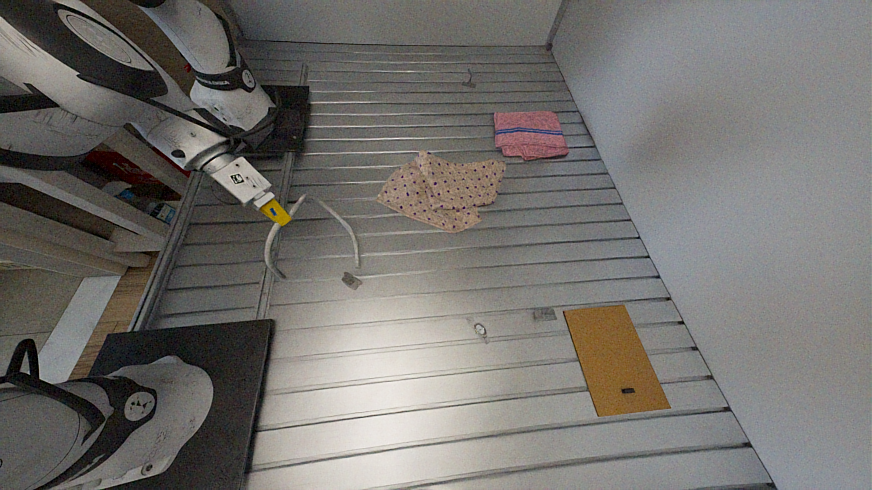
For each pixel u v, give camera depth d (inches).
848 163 14.85
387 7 34.99
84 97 10.33
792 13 16.65
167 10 19.32
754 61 18.13
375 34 37.53
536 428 19.48
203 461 16.49
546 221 26.99
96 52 10.12
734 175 19.22
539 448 18.58
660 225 24.64
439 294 23.43
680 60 22.42
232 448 16.81
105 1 45.86
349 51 37.49
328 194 26.83
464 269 24.63
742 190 18.84
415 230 25.61
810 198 16.04
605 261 25.36
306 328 21.30
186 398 16.42
